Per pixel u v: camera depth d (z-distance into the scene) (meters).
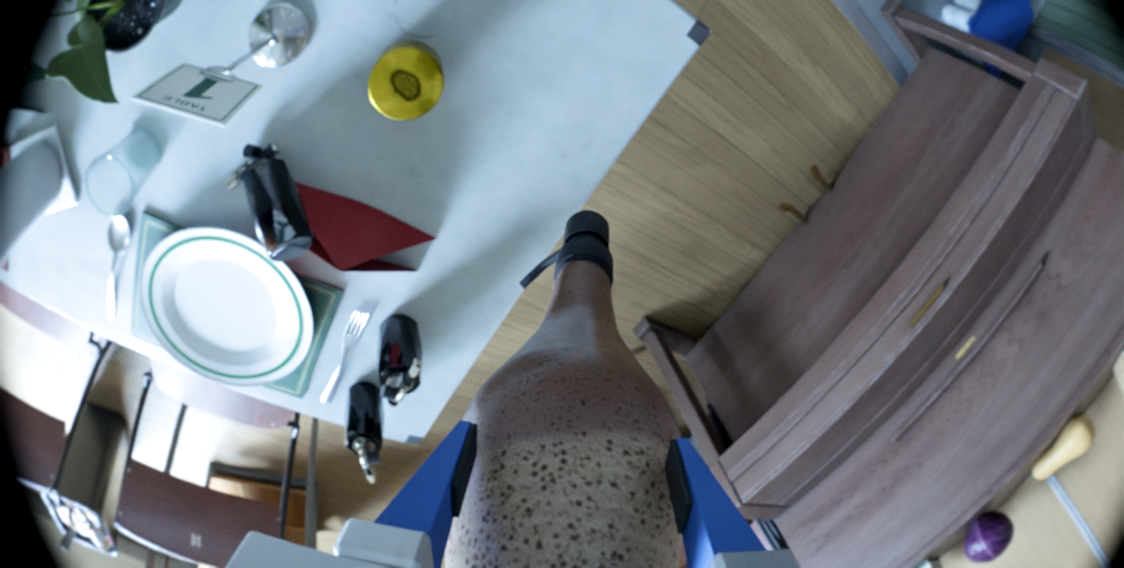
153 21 0.318
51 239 0.446
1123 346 0.748
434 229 0.629
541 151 0.607
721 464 1.336
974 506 0.917
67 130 0.388
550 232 0.674
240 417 1.079
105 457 1.276
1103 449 0.888
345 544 0.095
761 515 1.324
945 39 1.163
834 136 1.604
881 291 1.124
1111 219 0.798
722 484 1.303
